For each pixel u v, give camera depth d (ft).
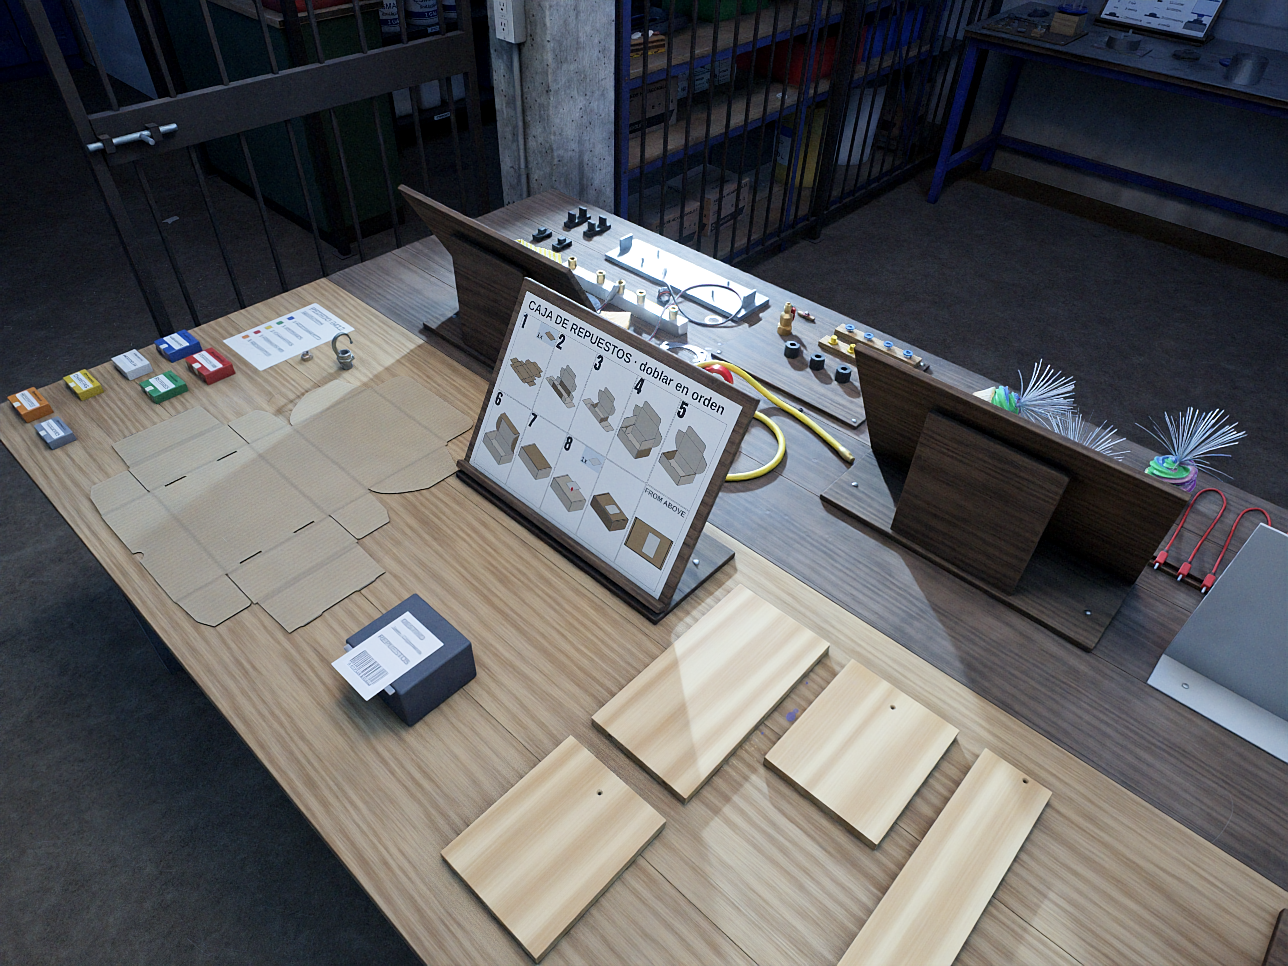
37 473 4.542
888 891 2.975
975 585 4.093
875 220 13.008
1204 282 11.799
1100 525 3.781
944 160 13.031
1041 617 3.930
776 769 3.334
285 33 9.990
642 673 3.628
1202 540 4.372
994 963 2.859
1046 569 4.157
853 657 3.782
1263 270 12.111
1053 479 3.551
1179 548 4.343
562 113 7.557
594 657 3.746
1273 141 11.880
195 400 5.052
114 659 6.700
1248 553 3.346
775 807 3.250
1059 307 11.183
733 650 3.730
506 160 8.227
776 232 11.818
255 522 4.298
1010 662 3.784
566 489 4.164
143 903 5.346
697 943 2.881
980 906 2.945
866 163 13.502
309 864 5.553
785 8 10.267
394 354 5.467
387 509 4.406
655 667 3.652
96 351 9.858
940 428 3.817
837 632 3.884
